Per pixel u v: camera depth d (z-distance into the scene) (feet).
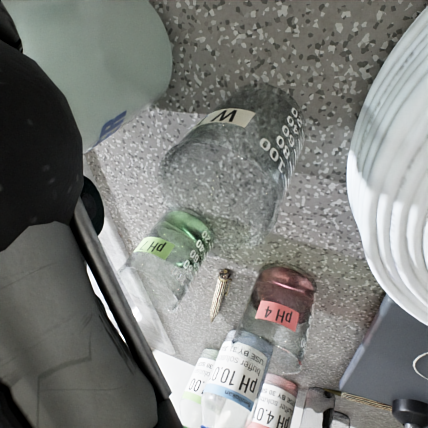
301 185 0.569
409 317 0.589
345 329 0.826
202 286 1.009
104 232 1.038
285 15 0.390
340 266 0.668
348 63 0.396
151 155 0.690
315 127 0.481
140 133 0.658
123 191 0.835
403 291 0.396
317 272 0.715
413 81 0.260
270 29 0.410
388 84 0.313
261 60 0.446
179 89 0.542
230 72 0.480
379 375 0.799
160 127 0.622
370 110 0.342
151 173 0.733
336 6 0.357
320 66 0.415
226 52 0.460
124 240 1.029
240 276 0.869
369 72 0.392
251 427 1.122
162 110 0.590
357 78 0.404
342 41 0.381
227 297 0.987
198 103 0.545
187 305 1.169
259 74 0.462
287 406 1.170
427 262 0.340
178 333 1.446
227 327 1.150
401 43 0.297
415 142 0.270
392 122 0.283
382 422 1.188
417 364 0.688
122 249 1.060
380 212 0.338
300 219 0.627
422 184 0.287
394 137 0.283
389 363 0.737
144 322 1.538
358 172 0.360
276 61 0.437
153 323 1.475
